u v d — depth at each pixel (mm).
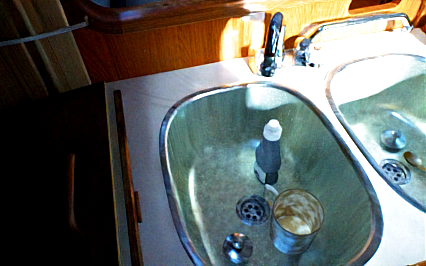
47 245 389
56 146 488
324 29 657
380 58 685
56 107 544
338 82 686
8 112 553
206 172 685
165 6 573
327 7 662
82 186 436
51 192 436
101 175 443
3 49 500
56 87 577
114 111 594
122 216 457
